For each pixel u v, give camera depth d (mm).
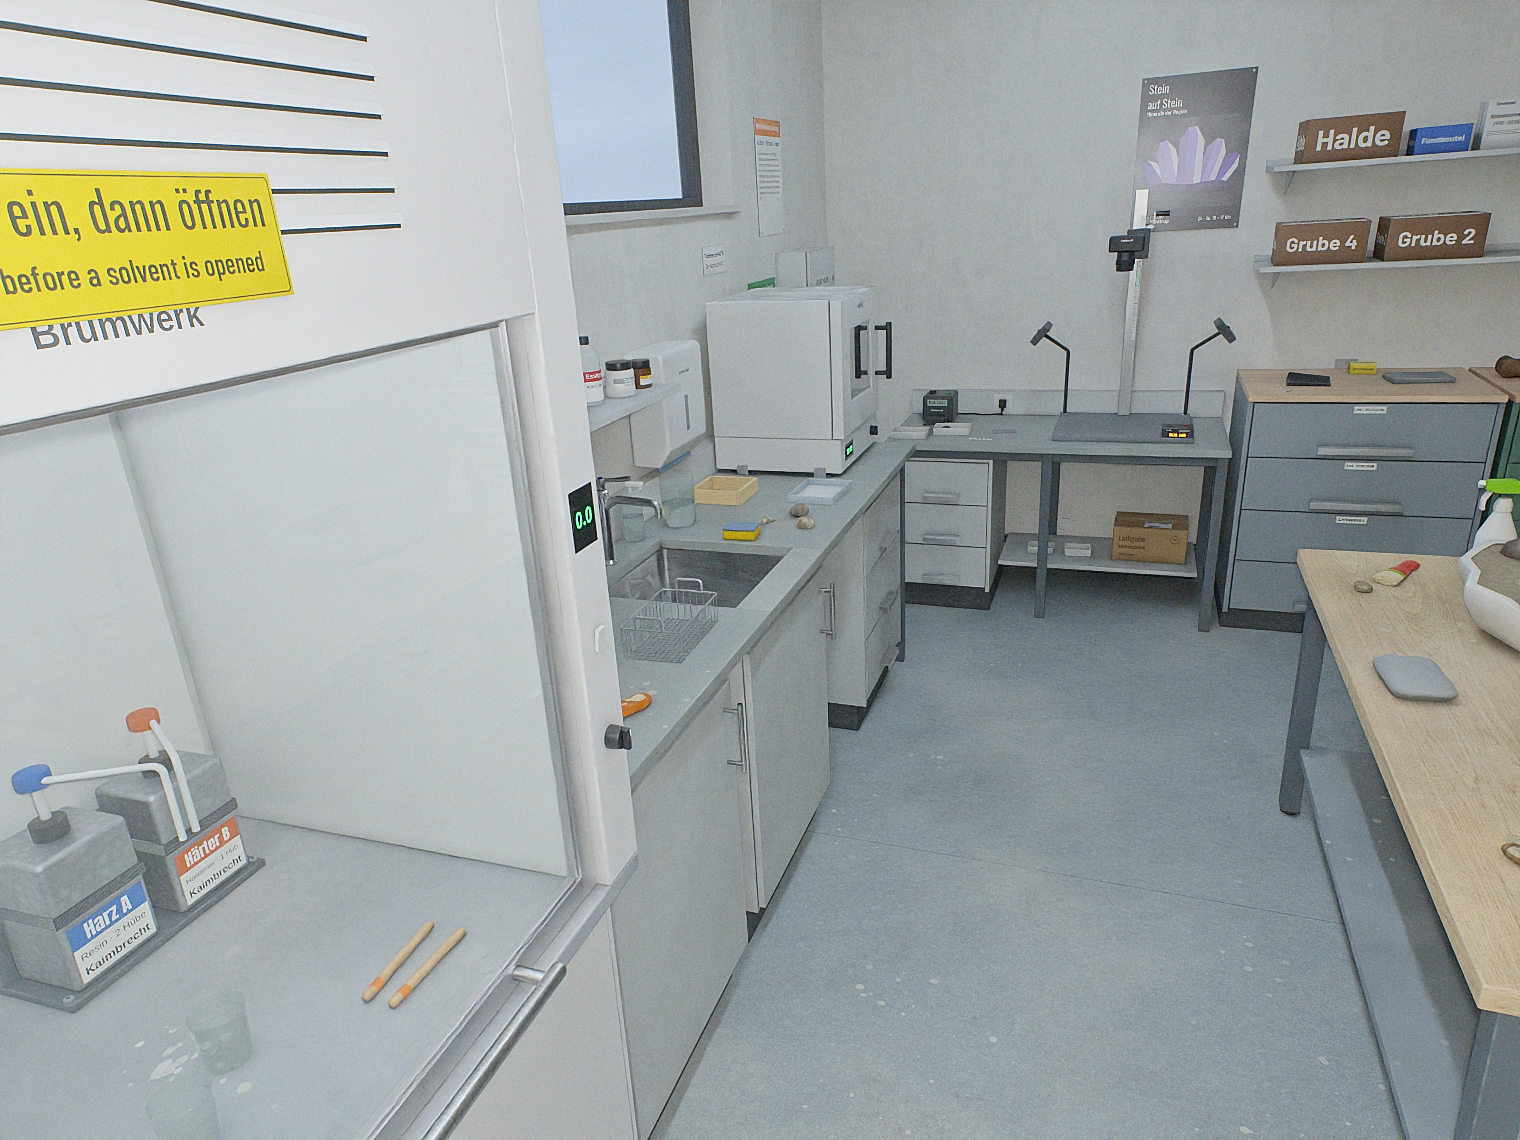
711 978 2190
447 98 983
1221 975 2400
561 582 1274
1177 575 4289
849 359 3297
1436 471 3729
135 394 699
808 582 2678
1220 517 3997
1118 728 3481
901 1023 2305
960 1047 2235
